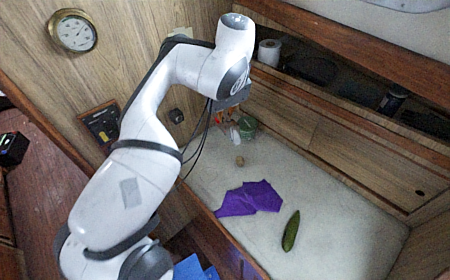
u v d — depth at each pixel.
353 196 0.869
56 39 0.540
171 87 0.871
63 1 0.517
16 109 2.894
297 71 0.902
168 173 0.321
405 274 0.592
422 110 0.728
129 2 0.610
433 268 0.500
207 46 0.422
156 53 0.748
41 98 0.592
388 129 0.643
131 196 0.284
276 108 0.986
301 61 0.961
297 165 0.988
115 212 0.274
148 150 0.309
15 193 1.985
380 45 0.416
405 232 0.765
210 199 0.900
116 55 0.663
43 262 1.565
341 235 0.772
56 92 0.608
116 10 0.600
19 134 2.319
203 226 1.228
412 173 0.679
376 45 0.421
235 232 0.803
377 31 0.425
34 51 0.530
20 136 2.326
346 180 0.888
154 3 0.657
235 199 0.884
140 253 0.299
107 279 0.291
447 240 0.529
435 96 0.365
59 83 0.601
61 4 0.517
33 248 1.638
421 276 0.519
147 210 0.304
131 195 0.284
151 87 0.390
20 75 0.536
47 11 0.507
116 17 0.609
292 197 0.883
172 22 0.727
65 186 2.004
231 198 0.880
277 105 0.971
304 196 0.882
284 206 0.859
